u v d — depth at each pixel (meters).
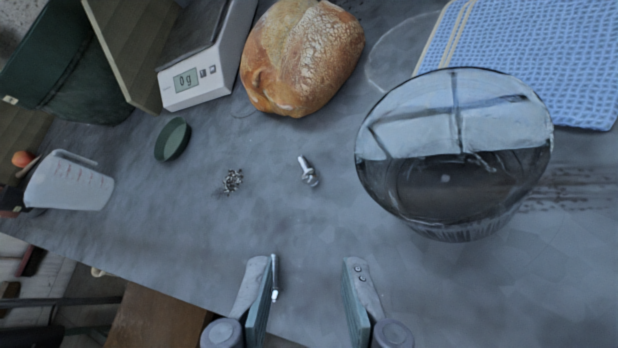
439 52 0.298
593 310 0.174
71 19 0.600
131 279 0.474
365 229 0.276
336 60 0.320
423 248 0.241
